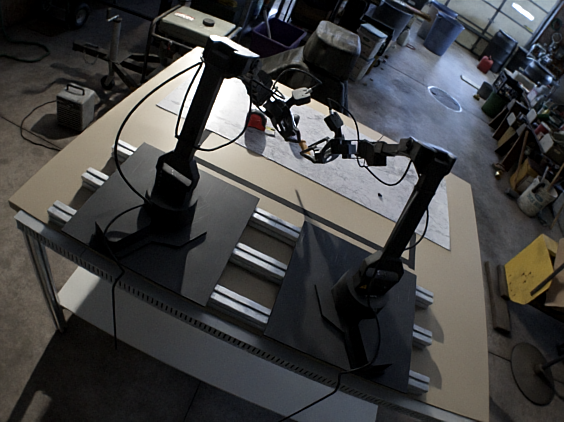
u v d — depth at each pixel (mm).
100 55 2432
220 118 1323
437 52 6284
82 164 983
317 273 975
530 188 3572
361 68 3957
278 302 879
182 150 792
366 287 872
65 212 834
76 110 2076
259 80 881
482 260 2833
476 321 1129
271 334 819
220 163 1179
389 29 4172
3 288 1458
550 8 6606
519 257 2610
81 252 827
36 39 2690
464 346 1044
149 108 1232
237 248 953
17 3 2630
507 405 2001
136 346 1340
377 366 805
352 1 4176
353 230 1195
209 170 1142
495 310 2452
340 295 897
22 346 1346
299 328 853
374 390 864
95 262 825
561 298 2151
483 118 5035
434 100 4674
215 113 1332
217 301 834
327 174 1329
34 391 1257
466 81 5899
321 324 880
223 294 852
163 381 1501
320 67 2045
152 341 1376
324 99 2182
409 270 1169
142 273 802
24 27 2750
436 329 1051
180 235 891
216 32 2136
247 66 694
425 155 735
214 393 1547
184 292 810
